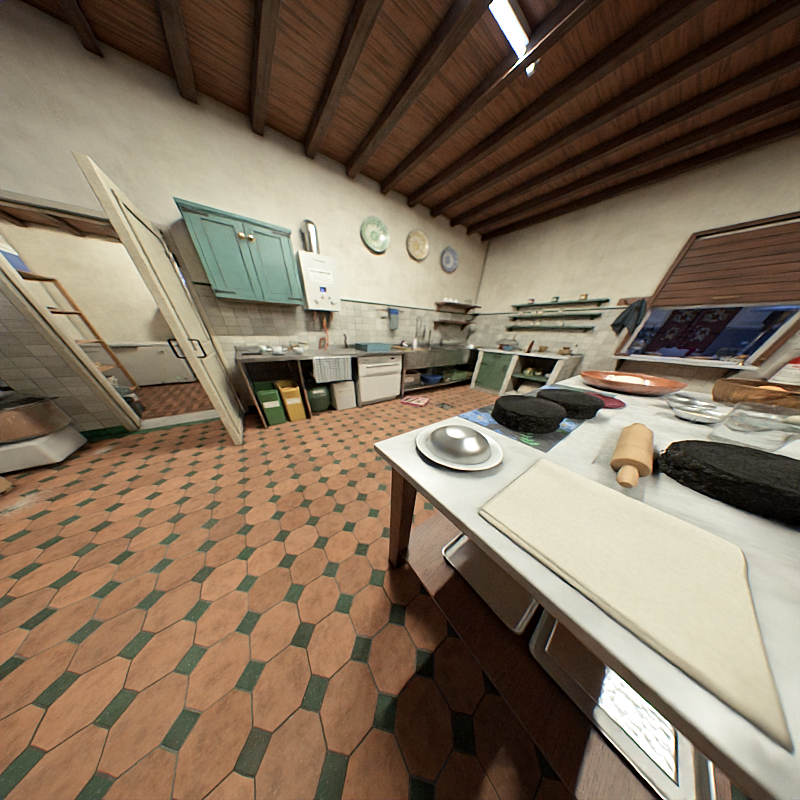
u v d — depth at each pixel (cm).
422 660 59.5
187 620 66.1
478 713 51.5
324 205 182.5
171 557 83.8
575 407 64.7
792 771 13.1
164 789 42.1
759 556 26.2
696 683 16.4
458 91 120.6
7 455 119.0
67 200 117.5
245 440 171.0
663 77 108.1
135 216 104.8
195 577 77.4
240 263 150.5
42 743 46.2
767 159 148.1
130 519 99.4
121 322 302.5
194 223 129.8
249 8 91.5
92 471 130.4
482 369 321.4
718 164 162.0
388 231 217.3
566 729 41.5
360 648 61.4
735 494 33.7
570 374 278.3
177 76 112.0
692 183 172.6
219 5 90.9
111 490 116.2
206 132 132.5
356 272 223.7
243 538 92.2
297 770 44.2
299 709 51.3
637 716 43.0
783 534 29.3
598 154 153.1
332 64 110.0
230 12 92.8
